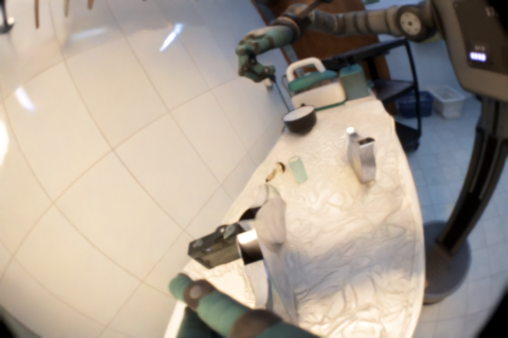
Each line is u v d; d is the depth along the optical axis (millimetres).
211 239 266
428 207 687
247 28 840
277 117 929
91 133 285
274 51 1064
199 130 529
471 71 79
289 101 1096
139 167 374
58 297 131
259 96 819
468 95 818
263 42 197
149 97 406
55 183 208
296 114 629
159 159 418
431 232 455
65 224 211
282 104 1004
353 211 238
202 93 551
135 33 359
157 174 409
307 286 179
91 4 169
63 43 192
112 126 327
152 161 403
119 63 333
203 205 506
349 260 177
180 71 487
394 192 212
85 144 273
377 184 247
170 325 188
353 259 175
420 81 1309
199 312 51
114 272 270
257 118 779
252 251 180
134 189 357
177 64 479
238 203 429
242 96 716
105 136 312
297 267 212
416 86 810
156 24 412
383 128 355
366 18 257
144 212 367
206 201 517
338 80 639
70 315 130
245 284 224
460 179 577
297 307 158
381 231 180
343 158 360
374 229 190
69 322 116
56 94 208
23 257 96
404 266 120
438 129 1024
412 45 1105
